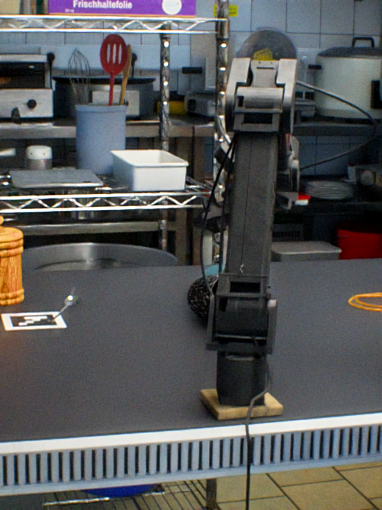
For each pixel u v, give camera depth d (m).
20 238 1.800
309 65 4.262
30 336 1.621
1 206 3.905
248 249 1.323
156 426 1.259
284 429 1.265
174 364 1.499
